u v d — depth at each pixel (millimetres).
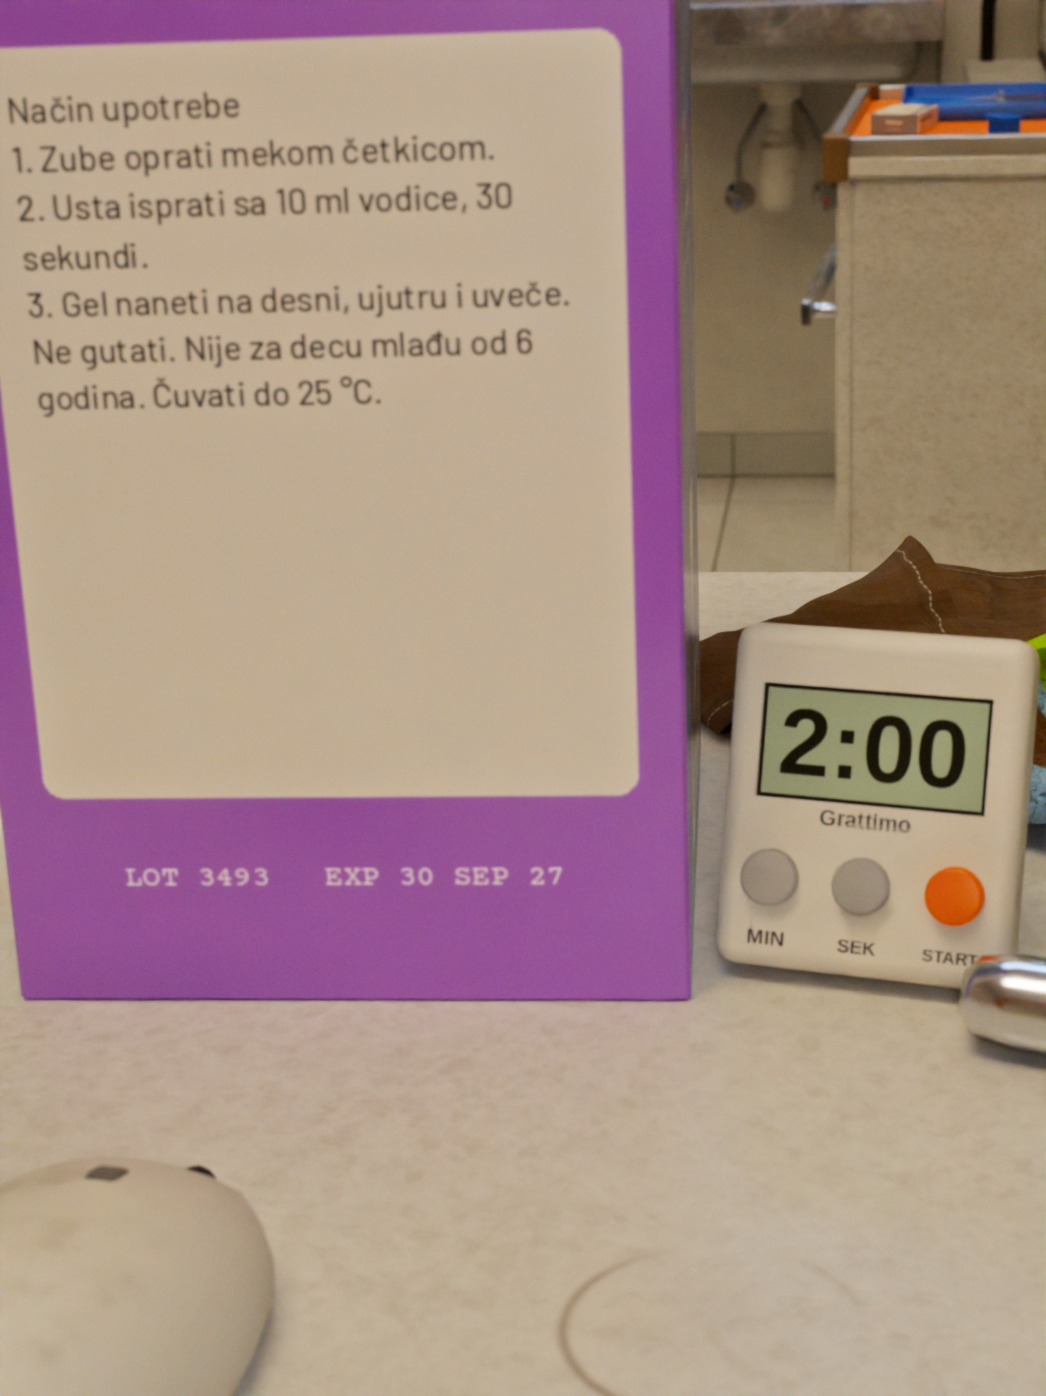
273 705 556
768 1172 500
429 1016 570
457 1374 440
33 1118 533
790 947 573
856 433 2486
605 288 519
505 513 537
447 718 554
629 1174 501
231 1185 504
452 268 520
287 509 541
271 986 579
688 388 602
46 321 531
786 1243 475
